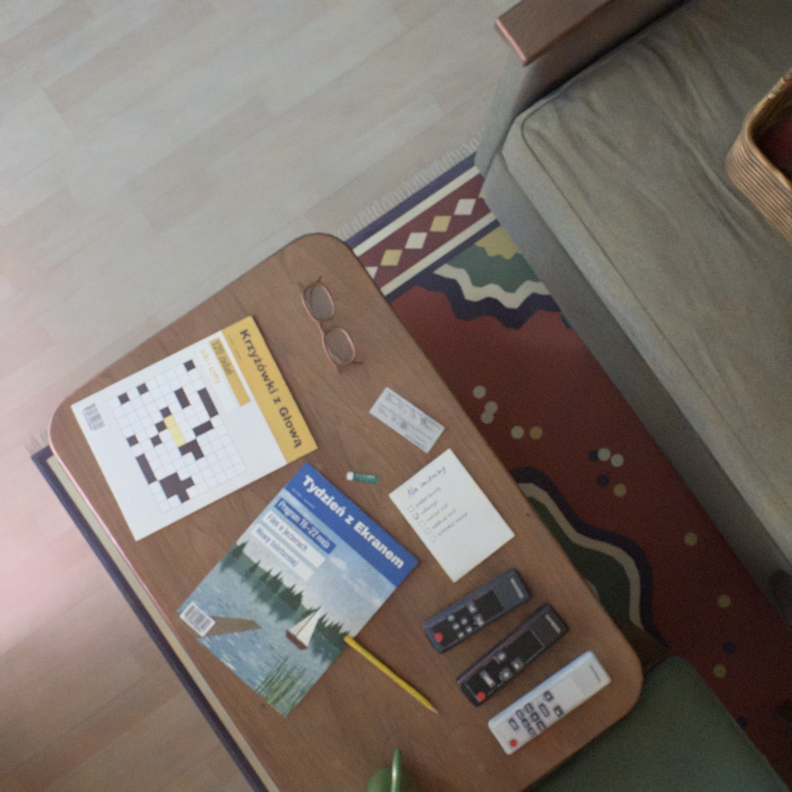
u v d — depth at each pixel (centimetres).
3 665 147.7
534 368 153.1
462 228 154.7
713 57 113.4
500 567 104.8
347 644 103.3
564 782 112.3
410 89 156.9
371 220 155.0
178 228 154.1
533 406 152.6
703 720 113.1
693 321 111.2
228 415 105.0
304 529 104.2
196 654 103.2
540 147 113.5
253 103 156.1
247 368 105.5
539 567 104.9
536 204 121.5
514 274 154.3
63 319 152.4
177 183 154.7
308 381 106.0
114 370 105.5
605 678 102.2
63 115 155.1
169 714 147.8
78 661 148.1
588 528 151.2
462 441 105.9
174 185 154.6
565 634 104.4
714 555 151.4
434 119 156.6
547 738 103.4
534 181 116.3
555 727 103.6
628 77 113.4
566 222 115.3
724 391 110.8
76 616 148.6
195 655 103.2
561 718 103.7
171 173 154.8
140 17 156.8
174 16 156.9
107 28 156.5
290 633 103.3
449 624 102.2
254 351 105.7
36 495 150.0
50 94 155.3
